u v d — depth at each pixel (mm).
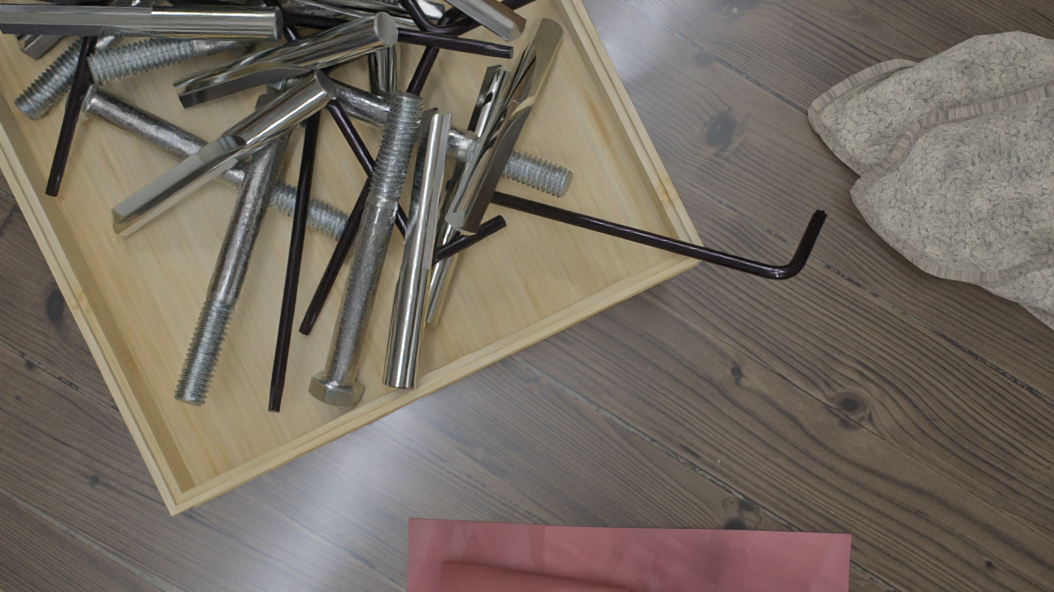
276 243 488
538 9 491
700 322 615
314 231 488
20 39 480
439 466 613
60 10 457
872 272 616
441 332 487
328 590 611
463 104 490
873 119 605
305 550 611
